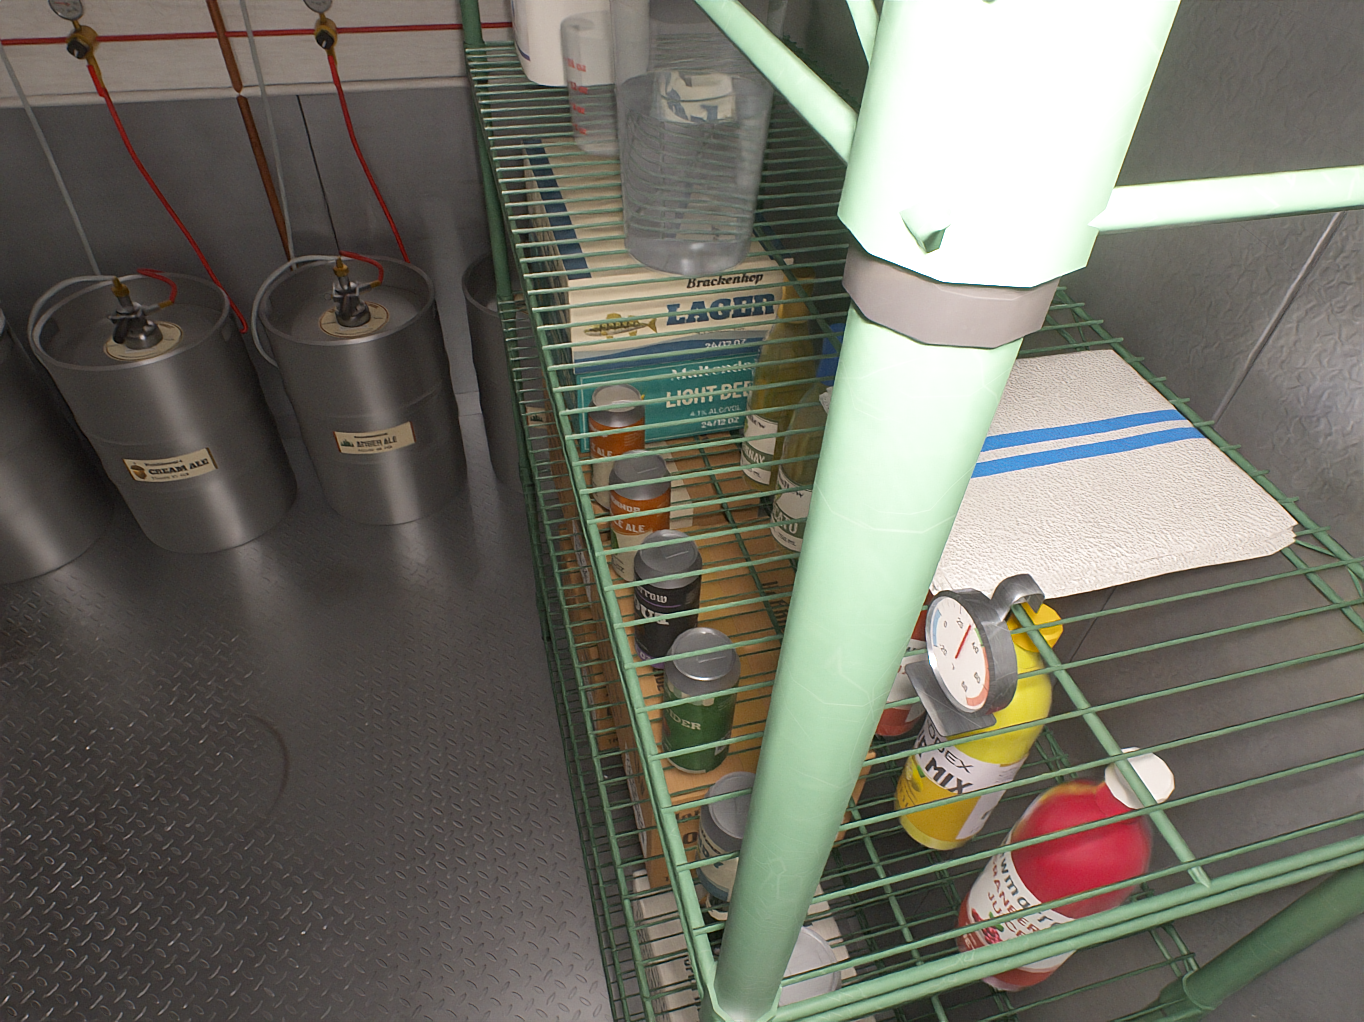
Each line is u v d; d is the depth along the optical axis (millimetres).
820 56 1183
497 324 2039
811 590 155
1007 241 97
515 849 1707
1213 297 623
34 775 1777
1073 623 838
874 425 124
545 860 1694
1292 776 621
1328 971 617
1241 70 573
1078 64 84
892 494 130
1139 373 669
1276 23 545
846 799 207
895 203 99
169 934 1570
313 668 1990
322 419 2066
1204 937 732
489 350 2116
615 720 1246
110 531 2268
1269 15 548
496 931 1596
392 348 1977
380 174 2110
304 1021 1480
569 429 584
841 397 129
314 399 2032
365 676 1980
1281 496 564
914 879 1309
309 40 1866
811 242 1312
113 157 1934
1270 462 598
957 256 98
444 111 2048
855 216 107
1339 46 509
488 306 2168
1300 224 550
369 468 2168
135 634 2038
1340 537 557
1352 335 529
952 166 93
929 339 109
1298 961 641
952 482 130
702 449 1155
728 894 708
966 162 92
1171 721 730
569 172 1153
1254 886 405
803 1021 357
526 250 2296
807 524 152
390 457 2165
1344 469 547
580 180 1137
